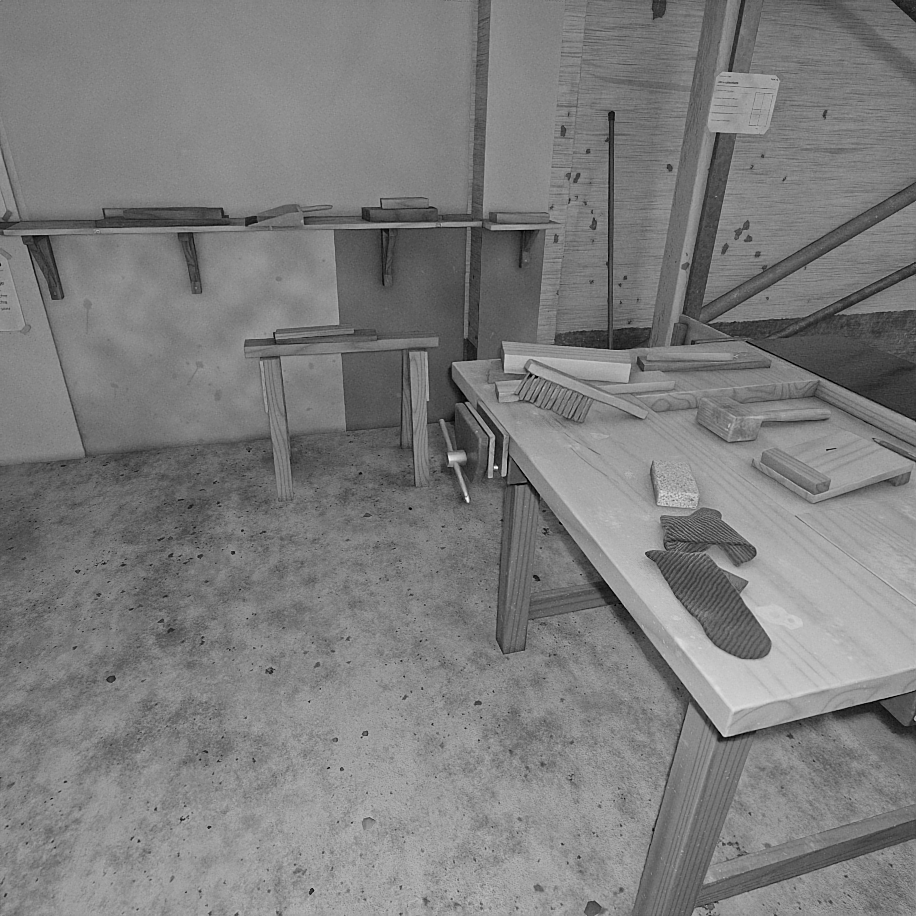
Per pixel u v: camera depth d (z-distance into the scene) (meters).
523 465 1.214
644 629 0.845
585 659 1.890
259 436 3.096
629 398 1.443
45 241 2.461
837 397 1.532
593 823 1.451
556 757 1.599
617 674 1.842
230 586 2.146
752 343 1.808
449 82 2.618
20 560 2.244
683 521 0.955
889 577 0.891
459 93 2.646
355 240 2.803
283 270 2.781
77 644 1.900
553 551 2.358
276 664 1.848
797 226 3.368
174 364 2.839
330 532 2.434
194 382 2.898
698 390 1.495
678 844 1.054
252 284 2.773
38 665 1.825
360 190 2.715
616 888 1.330
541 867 1.364
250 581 2.171
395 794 1.503
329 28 2.428
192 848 1.383
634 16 2.702
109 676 1.788
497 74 2.502
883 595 0.857
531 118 2.609
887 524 1.009
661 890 1.126
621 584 0.892
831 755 1.621
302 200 2.673
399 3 2.451
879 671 0.737
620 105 2.851
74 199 2.461
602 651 1.920
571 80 2.592
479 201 2.766
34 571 2.193
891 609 0.832
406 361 2.748
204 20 2.318
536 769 1.568
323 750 1.602
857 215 3.435
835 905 1.310
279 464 2.575
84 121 2.360
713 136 2.683
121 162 2.447
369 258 2.853
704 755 0.955
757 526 0.997
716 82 2.554
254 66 2.420
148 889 1.309
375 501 2.635
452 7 2.502
